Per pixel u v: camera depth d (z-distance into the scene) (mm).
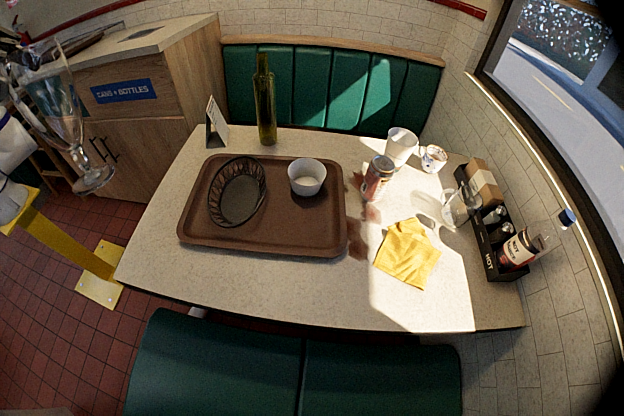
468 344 562
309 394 542
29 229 664
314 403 526
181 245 515
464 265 471
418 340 870
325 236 526
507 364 386
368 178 527
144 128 884
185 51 733
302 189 556
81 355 896
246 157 626
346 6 805
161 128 876
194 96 876
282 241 520
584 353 199
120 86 729
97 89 740
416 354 602
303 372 585
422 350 615
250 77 1048
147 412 488
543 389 257
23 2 673
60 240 831
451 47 781
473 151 687
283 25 921
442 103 904
